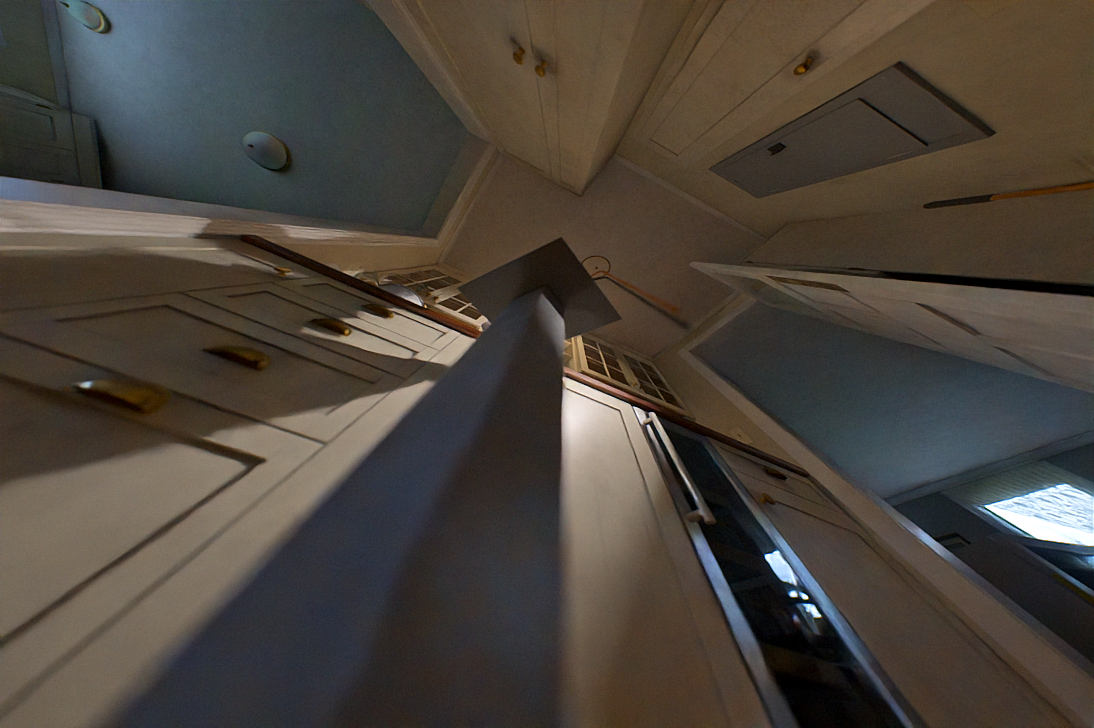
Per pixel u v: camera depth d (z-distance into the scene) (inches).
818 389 95.54
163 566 8.24
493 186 72.66
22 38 62.03
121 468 9.85
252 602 3.09
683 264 78.38
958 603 24.71
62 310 13.79
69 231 18.71
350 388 17.67
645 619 13.05
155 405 11.72
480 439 4.62
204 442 11.64
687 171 57.79
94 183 77.97
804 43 24.06
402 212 78.08
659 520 19.00
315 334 20.51
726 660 12.80
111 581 7.63
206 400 12.98
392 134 68.80
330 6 58.18
